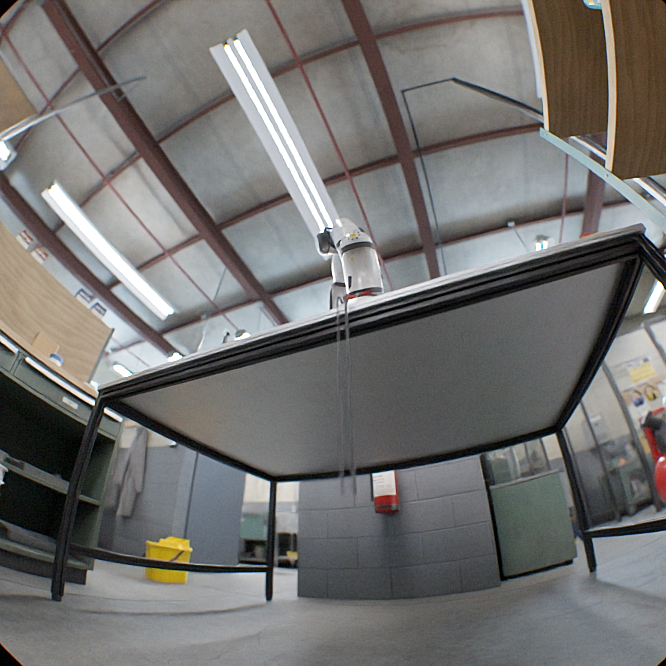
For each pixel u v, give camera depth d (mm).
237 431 1228
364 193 3903
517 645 440
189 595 1180
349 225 1116
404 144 3026
